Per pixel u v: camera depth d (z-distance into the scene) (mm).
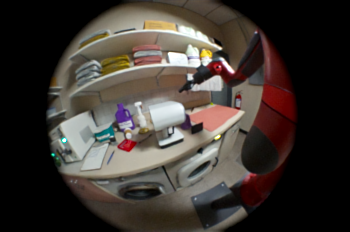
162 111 312
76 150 223
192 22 605
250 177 167
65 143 153
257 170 57
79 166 193
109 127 533
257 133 72
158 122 304
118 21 270
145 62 457
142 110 816
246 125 1304
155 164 309
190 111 938
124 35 265
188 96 997
